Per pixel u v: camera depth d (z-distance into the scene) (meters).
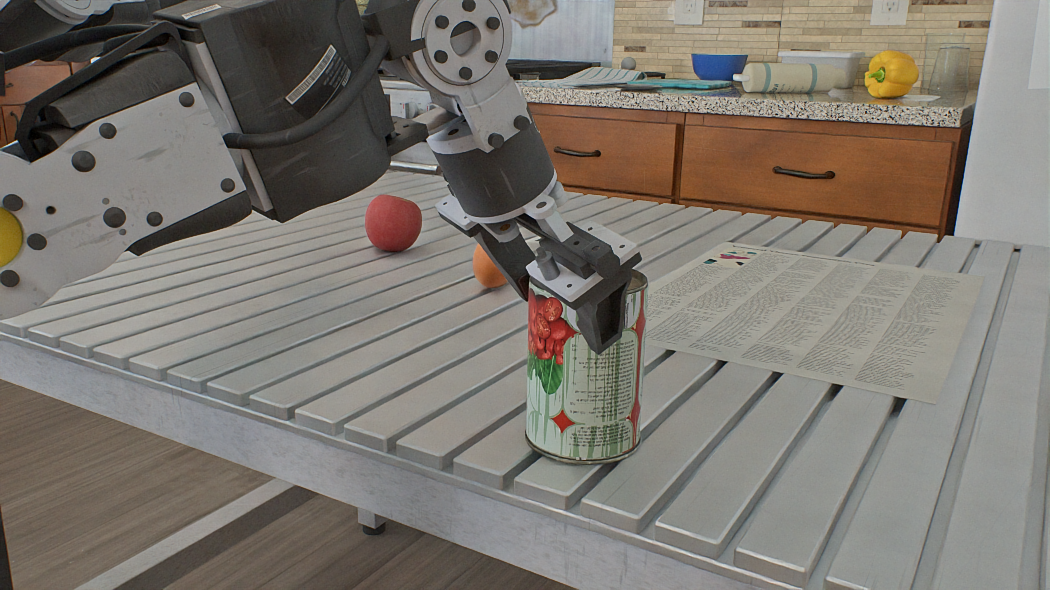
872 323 0.814
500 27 0.407
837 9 2.114
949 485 0.547
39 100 0.327
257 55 0.349
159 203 0.328
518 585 1.689
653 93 1.743
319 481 0.627
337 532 1.857
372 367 0.689
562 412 0.530
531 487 0.514
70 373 0.762
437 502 0.571
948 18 1.998
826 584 0.432
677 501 0.497
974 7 1.968
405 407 0.614
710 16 2.275
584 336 0.501
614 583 0.512
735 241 1.132
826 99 1.636
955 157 1.518
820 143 1.608
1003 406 0.636
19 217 0.301
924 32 2.029
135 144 0.319
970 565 0.444
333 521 1.898
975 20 1.972
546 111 1.919
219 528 1.460
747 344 0.752
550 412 0.535
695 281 0.943
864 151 1.571
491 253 0.555
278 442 0.640
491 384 0.674
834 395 0.680
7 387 2.576
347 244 1.079
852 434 0.586
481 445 0.559
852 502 0.524
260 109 0.356
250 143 0.349
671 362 0.708
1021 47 1.277
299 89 0.361
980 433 0.592
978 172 1.342
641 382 0.547
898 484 0.522
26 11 0.586
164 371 0.684
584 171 1.879
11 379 0.816
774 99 1.620
